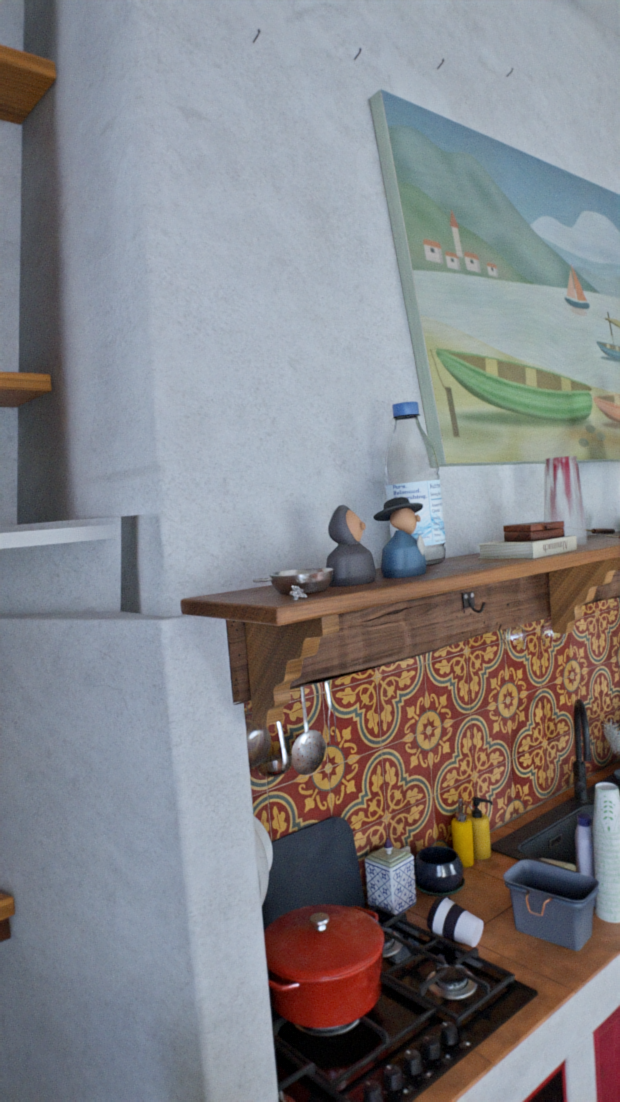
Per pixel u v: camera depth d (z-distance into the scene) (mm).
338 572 987
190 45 1137
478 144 1551
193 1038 1004
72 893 1092
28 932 1149
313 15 1328
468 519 1409
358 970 1471
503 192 1587
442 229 1429
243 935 1039
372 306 1321
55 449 1288
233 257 1135
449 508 1378
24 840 1132
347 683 1992
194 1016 999
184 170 1098
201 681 995
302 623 928
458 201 1476
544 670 2602
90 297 1181
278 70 1252
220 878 1015
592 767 2817
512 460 1472
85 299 1196
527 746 2537
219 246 1120
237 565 1063
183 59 1125
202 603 948
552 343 1629
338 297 1269
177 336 1051
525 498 1538
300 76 1285
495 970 1667
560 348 1648
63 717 1064
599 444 1700
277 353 1165
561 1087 1583
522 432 1508
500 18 1751
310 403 1194
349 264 1298
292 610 842
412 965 1727
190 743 984
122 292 1094
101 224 1152
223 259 1122
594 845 1871
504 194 1588
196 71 1138
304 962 1484
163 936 1012
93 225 1175
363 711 2031
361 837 2026
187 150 1106
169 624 964
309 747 1804
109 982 1072
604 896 1854
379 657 1207
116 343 1107
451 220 1452
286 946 1538
